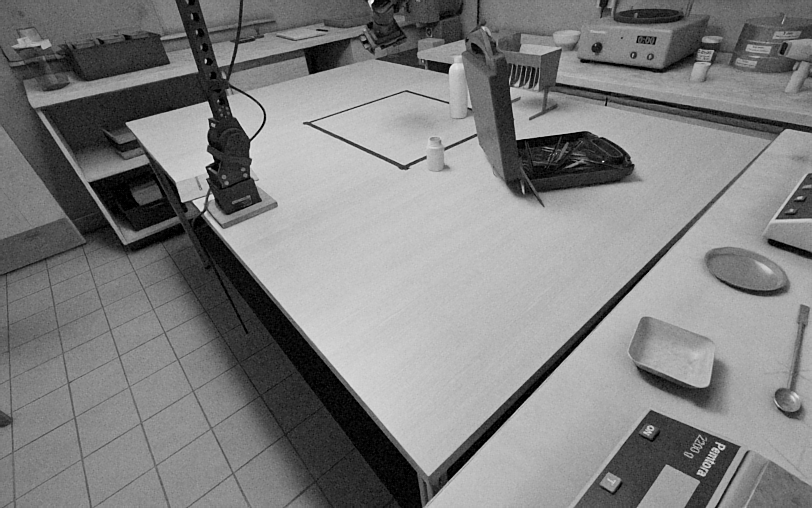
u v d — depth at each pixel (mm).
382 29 1119
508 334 627
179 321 1839
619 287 690
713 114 1291
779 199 702
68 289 2088
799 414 400
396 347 623
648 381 442
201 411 1459
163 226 2299
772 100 1206
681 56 1557
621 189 947
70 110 2222
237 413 1442
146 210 2256
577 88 1609
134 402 1512
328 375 1274
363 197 1008
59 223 2296
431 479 480
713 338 480
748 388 426
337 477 1241
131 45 1969
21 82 2064
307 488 1223
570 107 1412
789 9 1483
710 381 436
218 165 952
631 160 1060
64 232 2330
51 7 1998
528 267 749
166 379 1585
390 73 1982
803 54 1172
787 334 477
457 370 581
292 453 1311
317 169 1159
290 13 2784
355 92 1762
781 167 789
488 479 374
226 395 1506
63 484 1286
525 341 613
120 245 2389
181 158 1303
